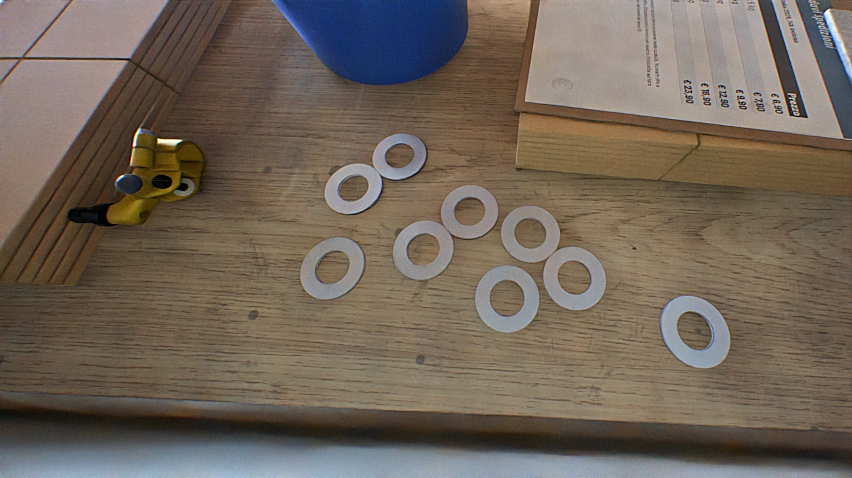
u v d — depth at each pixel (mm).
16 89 261
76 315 234
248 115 310
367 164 288
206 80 328
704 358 221
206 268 248
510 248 253
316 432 231
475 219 266
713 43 258
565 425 270
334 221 265
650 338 229
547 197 275
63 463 173
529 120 231
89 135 249
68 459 178
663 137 225
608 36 261
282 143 297
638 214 269
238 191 276
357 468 182
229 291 241
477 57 343
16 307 236
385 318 234
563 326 232
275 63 338
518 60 341
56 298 239
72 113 251
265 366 221
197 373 219
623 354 225
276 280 245
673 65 248
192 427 230
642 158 248
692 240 260
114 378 217
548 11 273
